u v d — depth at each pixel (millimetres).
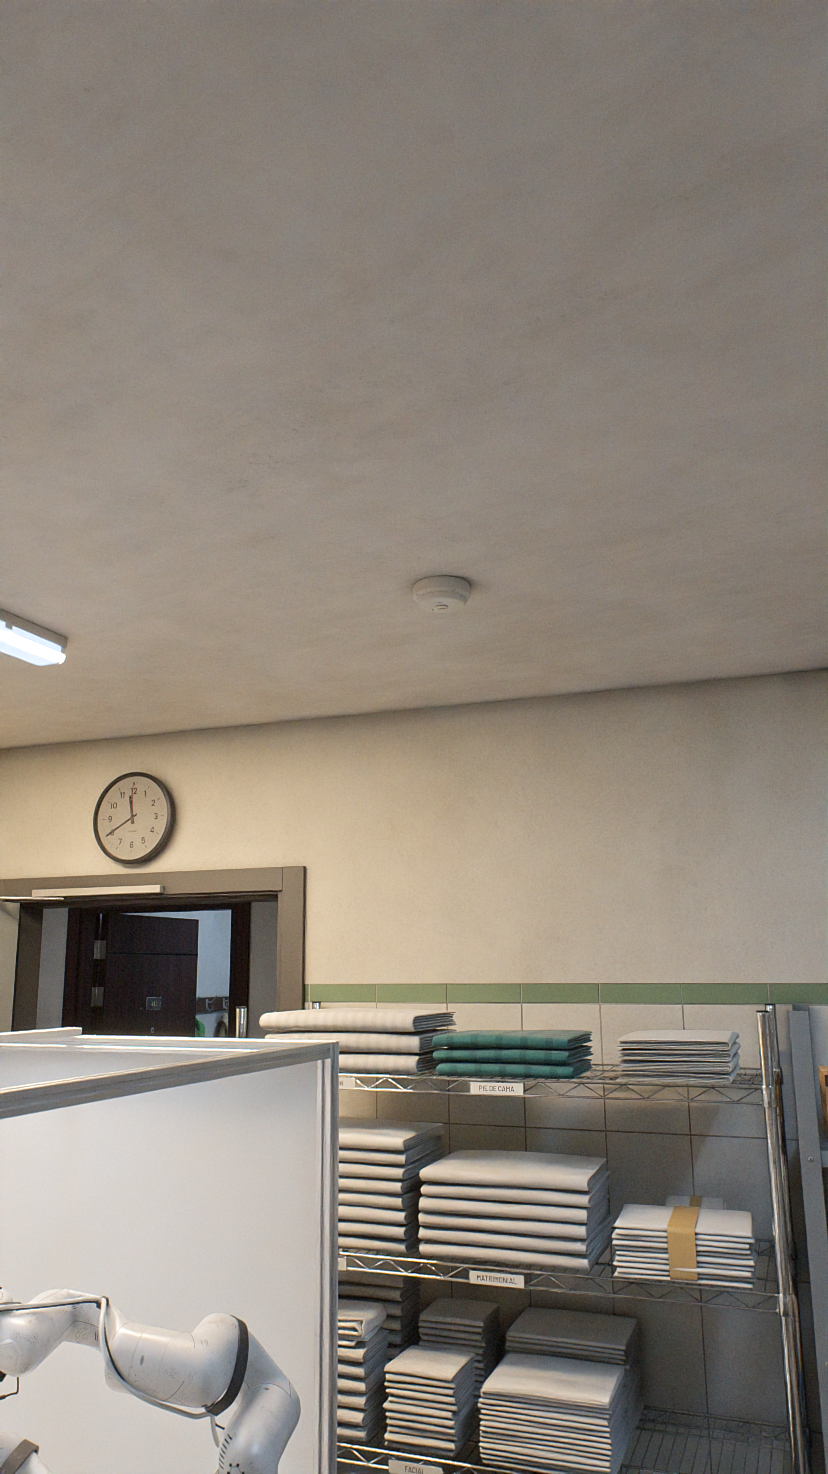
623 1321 2407
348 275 1105
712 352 1249
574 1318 2428
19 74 855
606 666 2552
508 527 1742
